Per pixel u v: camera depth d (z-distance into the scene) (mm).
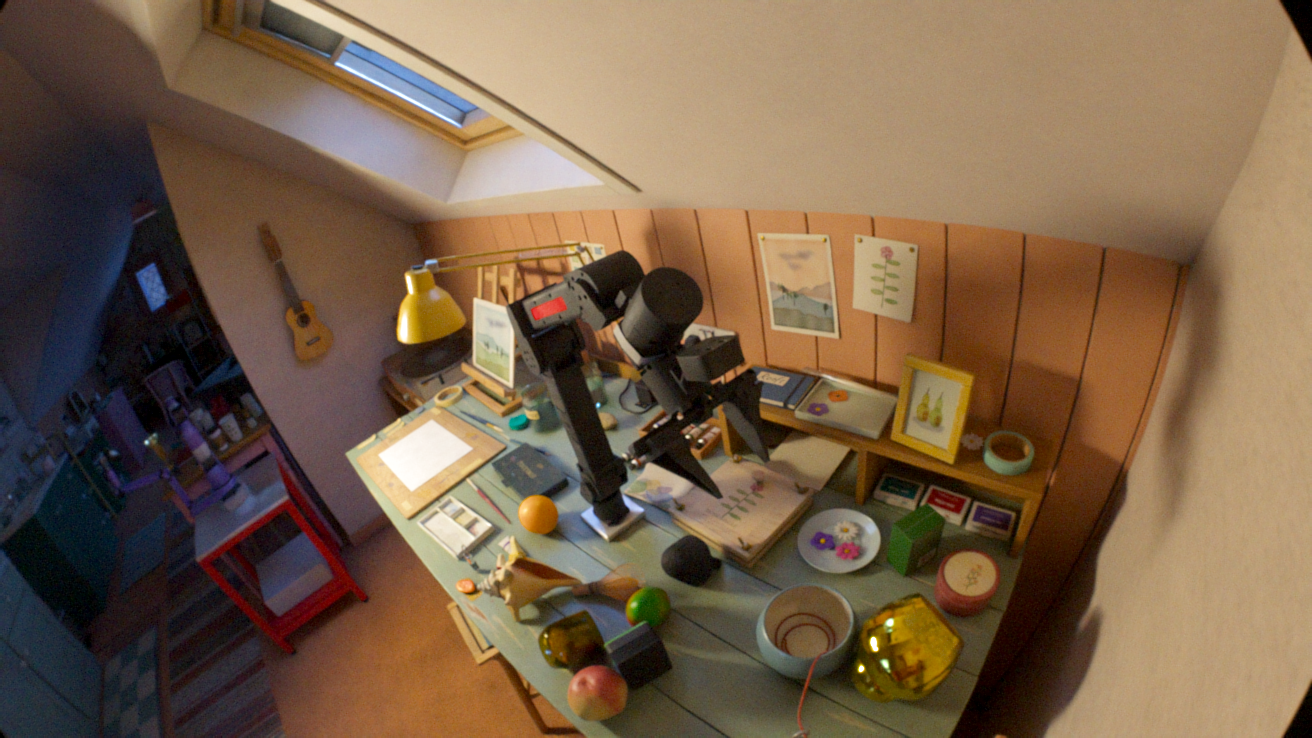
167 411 1430
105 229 2938
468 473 1171
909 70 382
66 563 1602
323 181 1619
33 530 1417
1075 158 369
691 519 867
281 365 1778
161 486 3131
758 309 996
